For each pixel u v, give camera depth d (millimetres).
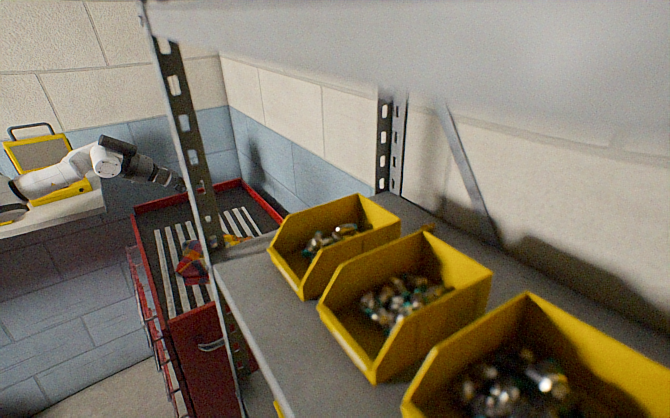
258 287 519
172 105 485
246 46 189
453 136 577
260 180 1522
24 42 1219
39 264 1482
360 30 109
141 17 416
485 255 552
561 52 66
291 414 361
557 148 456
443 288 486
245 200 1466
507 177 523
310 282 475
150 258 1162
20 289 1488
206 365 980
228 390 1058
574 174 449
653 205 402
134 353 1853
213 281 591
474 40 78
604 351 340
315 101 927
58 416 1703
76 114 1344
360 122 784
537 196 494
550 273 512
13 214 995
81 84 1318
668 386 317
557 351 376
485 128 530
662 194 395
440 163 621
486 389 368
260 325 458
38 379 1671
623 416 352
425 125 626
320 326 450
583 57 63
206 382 1003
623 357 331
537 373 342
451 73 85
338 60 122
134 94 1407
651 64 58
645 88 59
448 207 635
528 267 524
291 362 409
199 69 1485
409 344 378
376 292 490
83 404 1729
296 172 1166
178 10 286
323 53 129
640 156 397
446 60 86
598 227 446
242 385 741
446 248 458
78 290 1594
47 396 1723
